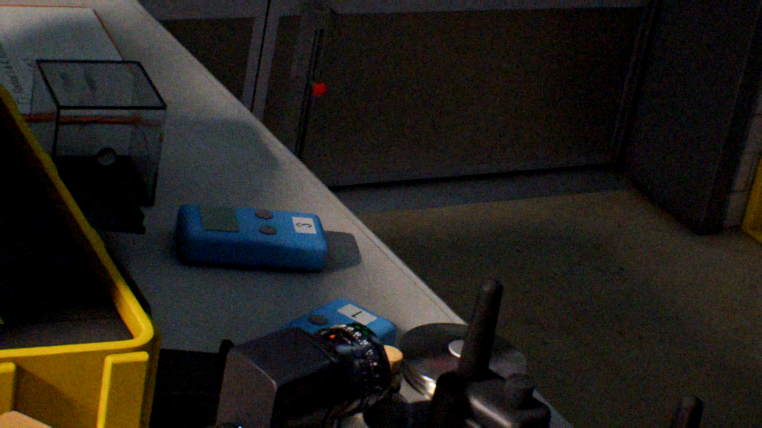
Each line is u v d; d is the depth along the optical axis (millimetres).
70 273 1020
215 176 1356
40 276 1011
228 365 876
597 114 3296
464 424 939
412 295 1247
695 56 3158
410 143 3115
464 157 3189
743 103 3094
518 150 3242
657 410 2637
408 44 3017
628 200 3272
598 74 3253
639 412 2623
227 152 1397
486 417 935
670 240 3154
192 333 1152
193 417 1067
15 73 1448
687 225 3210
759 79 3087
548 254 3024
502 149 3223
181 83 1498
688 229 3207
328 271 1256
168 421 1059
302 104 2930
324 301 1218
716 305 2966
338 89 2990
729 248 3167
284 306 1203
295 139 2955
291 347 876
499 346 1069
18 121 1155
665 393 2684
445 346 1055
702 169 3165
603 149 3343
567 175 3307
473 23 3063
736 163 3171
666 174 3249
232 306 1191
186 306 1180
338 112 3011
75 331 967
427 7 3003
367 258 1283
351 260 1276
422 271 2894
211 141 1409
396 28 2991
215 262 1231
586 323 2835
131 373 943
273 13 2863
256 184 1356
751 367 2800
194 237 1220
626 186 3320
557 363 2709
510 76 3155
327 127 3014
